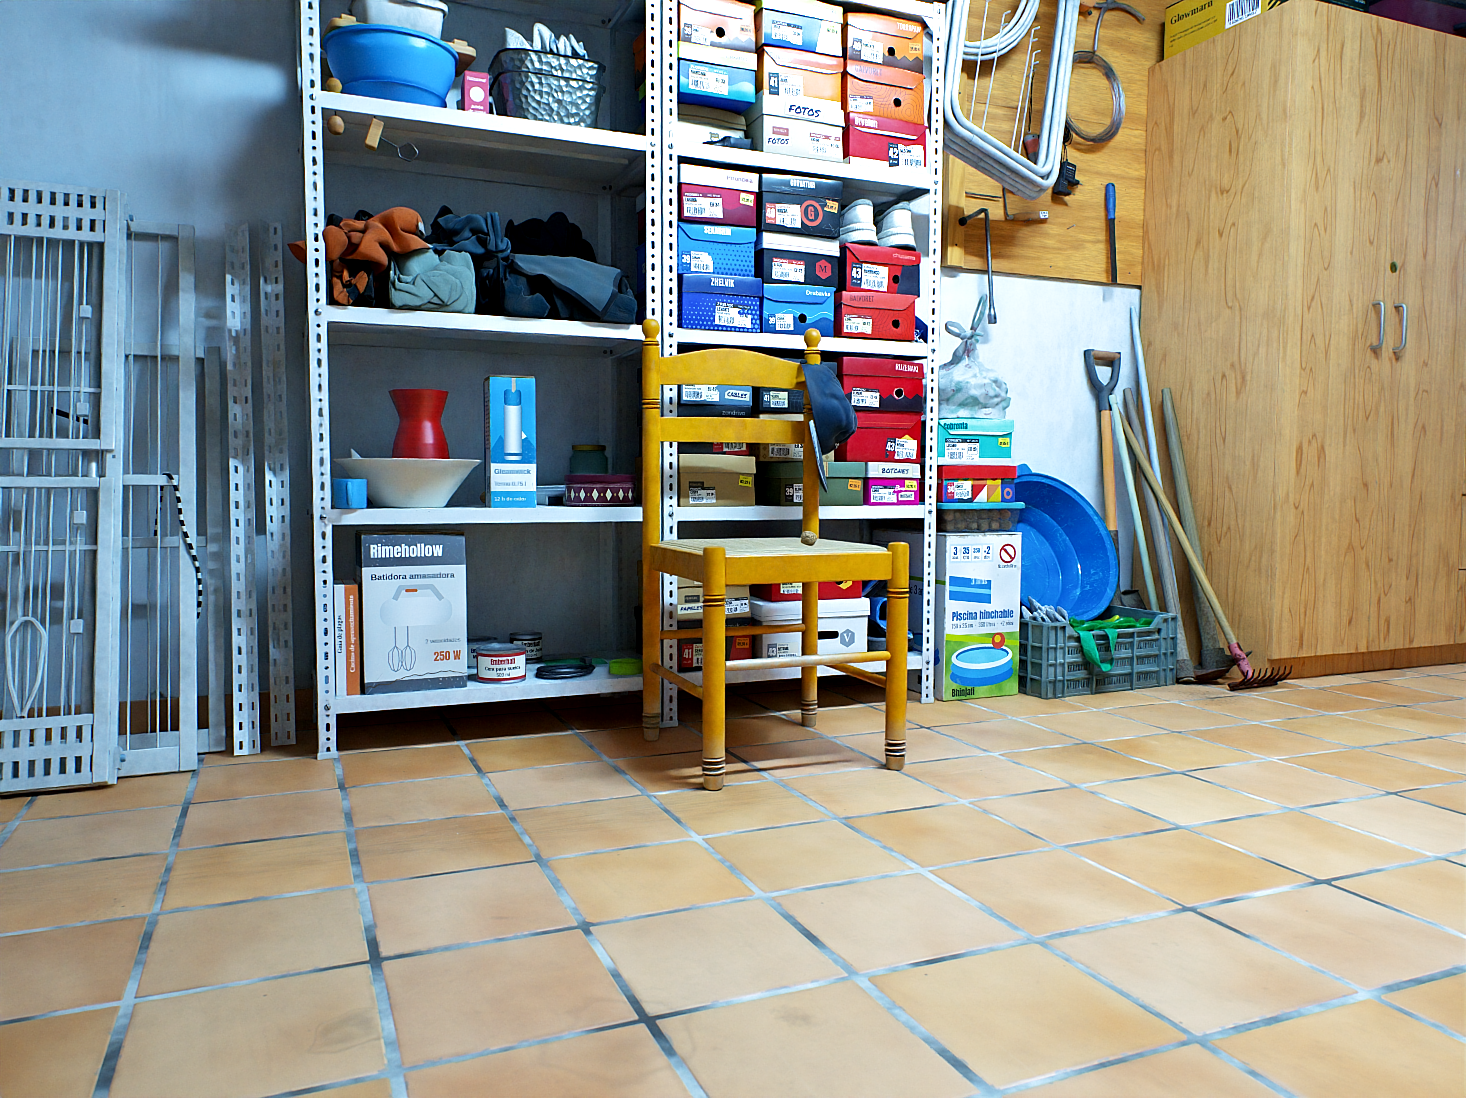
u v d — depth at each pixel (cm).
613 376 277.2
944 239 315.4
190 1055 106.8
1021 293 330.3
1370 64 303.4
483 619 271.4
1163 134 336.3
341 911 142.3
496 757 221.5
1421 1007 117.6
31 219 221.4
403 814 183.6
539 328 231.3
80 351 231.3
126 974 124.2
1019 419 333.2
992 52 318.3
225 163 241.7
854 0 255.9
